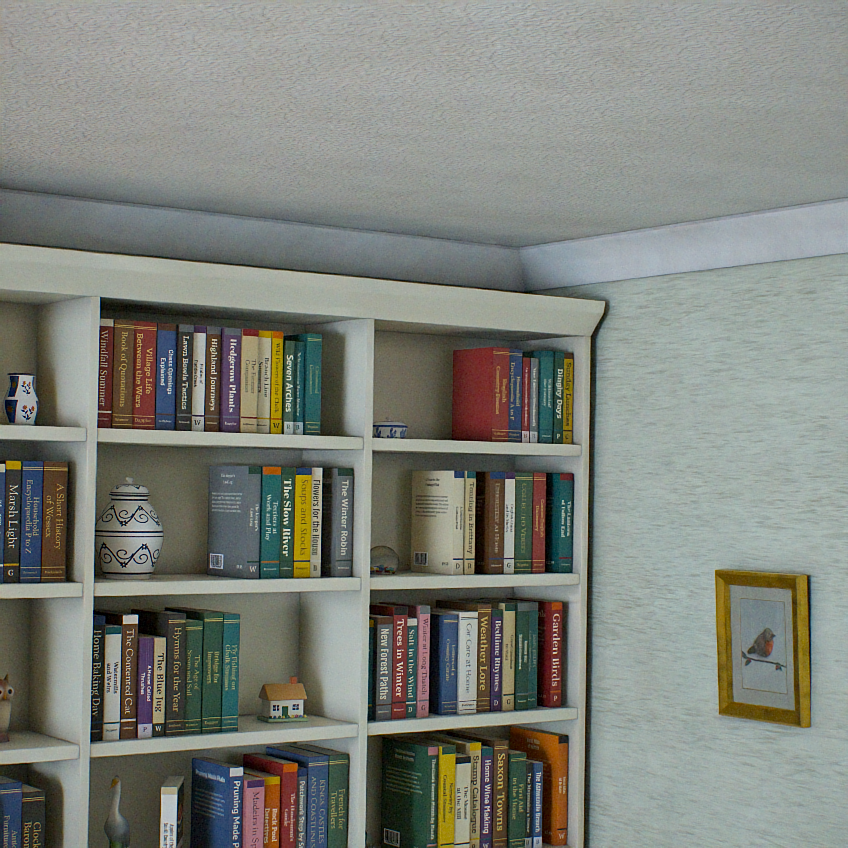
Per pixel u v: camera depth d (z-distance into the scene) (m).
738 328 3.546
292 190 3.257
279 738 3.405
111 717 3.233
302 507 3.469
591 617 3.869
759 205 3.338
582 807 3.827
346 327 3.587
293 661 3.686
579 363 3.861
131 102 2.521
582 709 3.831
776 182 3.086
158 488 3.515
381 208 3.451
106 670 3.228
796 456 3.413
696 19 2.025
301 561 3.466
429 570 3.740
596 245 3.792
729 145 2.762
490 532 3.733
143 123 2.668
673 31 2.079
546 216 3.518
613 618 3.812
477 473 3.768
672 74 2.295
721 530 3.565
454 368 3.847
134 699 3.260
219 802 3.404
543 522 3.819
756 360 3.504
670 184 3.124
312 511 3.487
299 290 3.402
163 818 3.313
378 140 2.769
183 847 3.534
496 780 3.735
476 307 3.646
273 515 3.426
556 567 3.837
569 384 3.864
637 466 3.767
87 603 3.178
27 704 3.352
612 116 2.561
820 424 3.368
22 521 3.143
